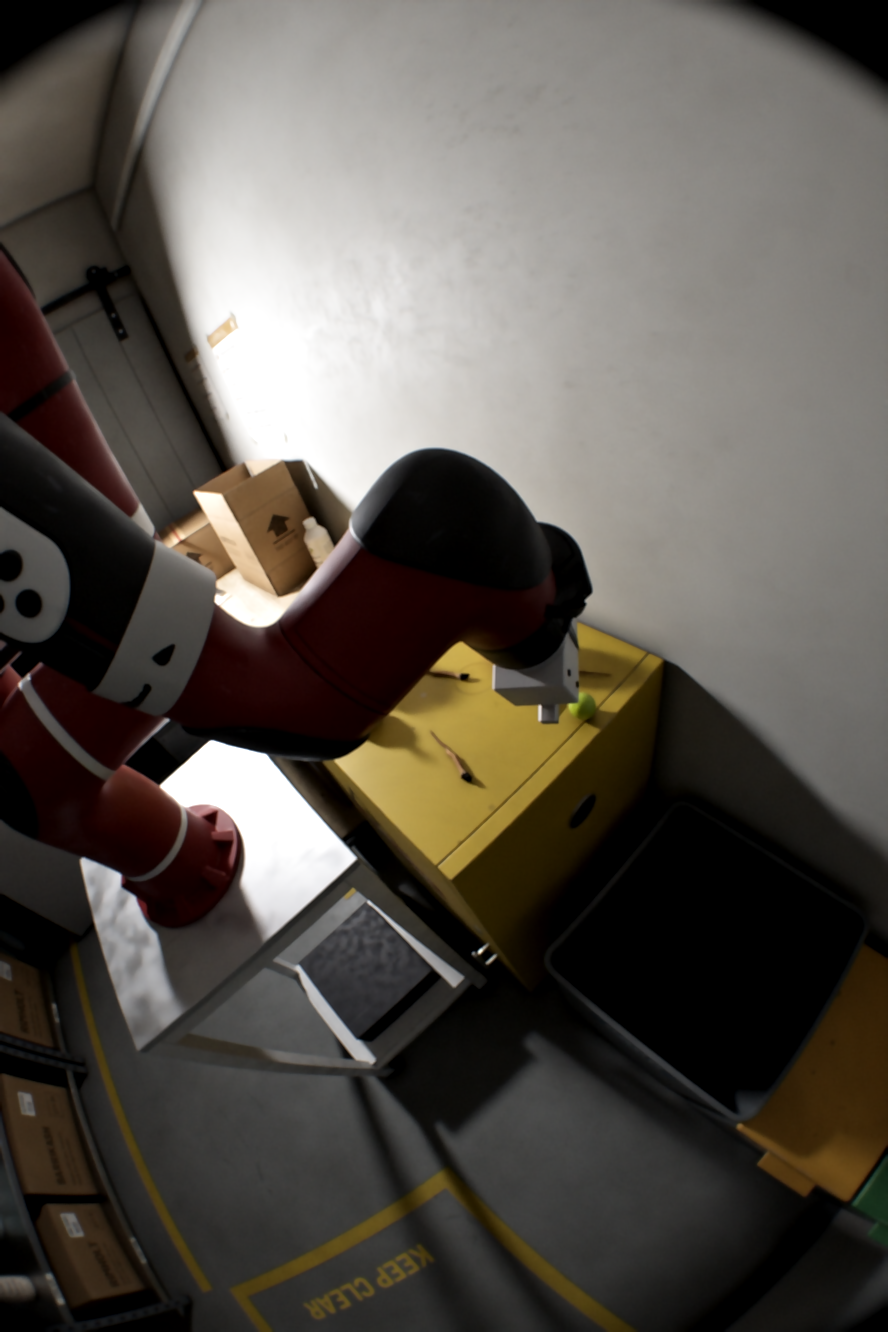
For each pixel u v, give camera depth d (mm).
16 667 2962
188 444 1704
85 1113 1080
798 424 316
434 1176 878
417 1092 1075
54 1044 1206
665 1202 671
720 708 639
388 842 1184
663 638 653
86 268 1065
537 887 739
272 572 1306
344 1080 1137
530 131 254
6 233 753
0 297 155
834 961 559
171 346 1387
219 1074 1194
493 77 212
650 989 1092
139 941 548
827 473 323
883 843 482
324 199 479
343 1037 1060
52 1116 897
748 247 231
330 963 1129
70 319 1148
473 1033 1172
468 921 892
